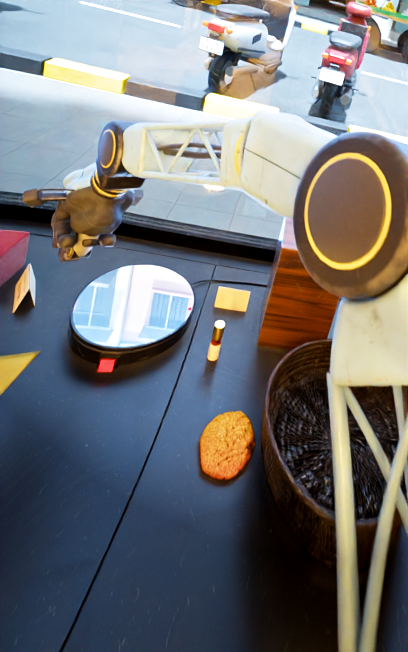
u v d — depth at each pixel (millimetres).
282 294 854
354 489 696
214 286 1010
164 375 777
